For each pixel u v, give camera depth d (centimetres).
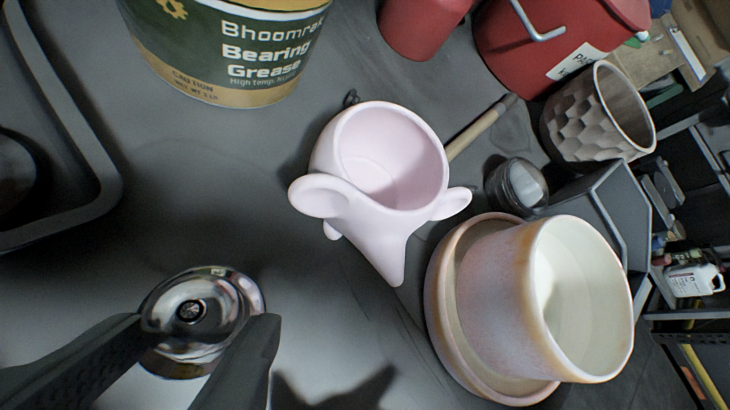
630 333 24.0
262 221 22.1
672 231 202.2
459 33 43.0
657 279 197.7
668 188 46.9
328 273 23.4
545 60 39.4
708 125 148.2
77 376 8.6
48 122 17.5
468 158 35.6
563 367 19.6
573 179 46.4
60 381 8.1
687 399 207.1
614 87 44.7
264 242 21.7
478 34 43.2
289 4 16.0
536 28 37.1
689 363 198.4
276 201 23.0
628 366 184.9
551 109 42.1
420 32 32.3
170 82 21.1
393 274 19.7
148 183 19.3
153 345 9.5
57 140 17.5
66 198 17.1
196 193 20.5
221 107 23.1
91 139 16.2
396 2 31.1
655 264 198.4
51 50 18.9
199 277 10.4
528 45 38.8
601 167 41.7
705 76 157.1
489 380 24.8
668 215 42.9
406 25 32.0
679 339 196.1
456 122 36.5
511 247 22.8
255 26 16.7
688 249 201.2
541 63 39.9
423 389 24.3
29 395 7.2
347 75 30.3
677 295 200.5
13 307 15.0
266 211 22.4
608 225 32.2
